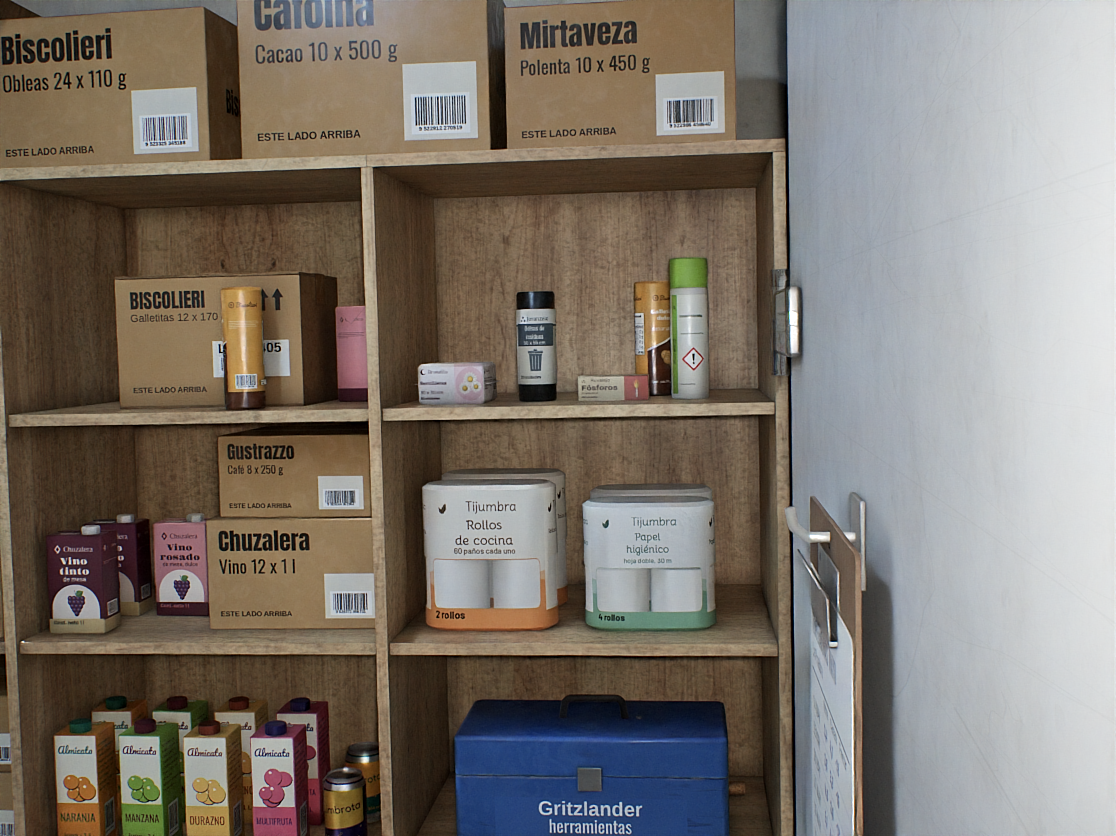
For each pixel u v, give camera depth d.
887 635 0.635
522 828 1.987
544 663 2.367
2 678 2.174
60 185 2.015
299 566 2.030
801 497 1.112
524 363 2.005
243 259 2.377
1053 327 0.338
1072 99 0.319
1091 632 0.310
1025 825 0.375
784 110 2.274
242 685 2.430
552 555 2.006
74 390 2.186
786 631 1.860
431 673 2.241
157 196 2.197
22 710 1.999
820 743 0.783
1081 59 0.311
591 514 1.973
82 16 1.985
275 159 1.893
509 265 2.327
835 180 0.823
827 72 0.858
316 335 2.103
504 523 1.975
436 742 2.275
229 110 2.044
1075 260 0.318
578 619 2.060
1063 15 0.325
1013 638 0.386
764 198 2.024
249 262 2.377
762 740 2.334
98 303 2.280
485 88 1.920
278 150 1.953
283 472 2.039
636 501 1.977
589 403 1.921
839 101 0.795
